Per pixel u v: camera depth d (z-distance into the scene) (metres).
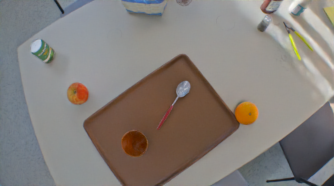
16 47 1.430
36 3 1.560
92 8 0.751
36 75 0.663
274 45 0.772
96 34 0.723
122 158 0.621
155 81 0.692
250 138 0.674
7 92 1.323
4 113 1.275
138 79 0.693
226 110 0.682
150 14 0.734
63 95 0.656
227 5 0.800
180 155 0.640
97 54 0.704
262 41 0.771
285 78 0.740
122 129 0.644
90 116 0.629
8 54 1.406
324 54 0.790
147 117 0.661
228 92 0.708
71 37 0.713
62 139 0.618
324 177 1.372
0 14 1.505
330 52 0.797
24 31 1.476
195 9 0.781
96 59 0.699
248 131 0.680
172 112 0.672
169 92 0.687
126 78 0.691
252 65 0.741
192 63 0.701
